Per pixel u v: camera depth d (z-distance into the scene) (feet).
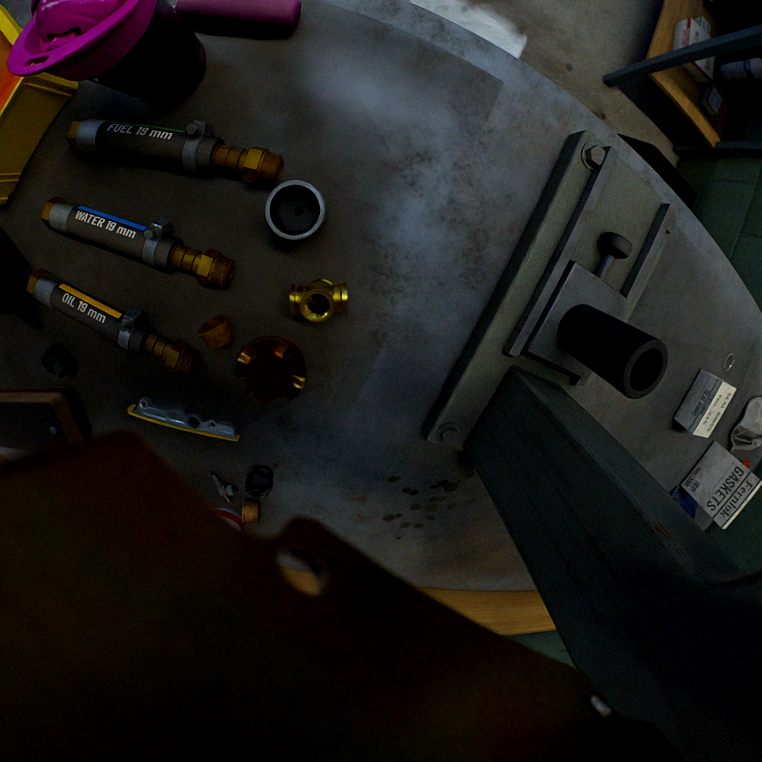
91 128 0.575
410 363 1.081
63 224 0.666
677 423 1.400
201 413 1.073
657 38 2.068
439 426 1.087
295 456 1.191
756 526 1.726
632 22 2.509
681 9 1.818
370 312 0.996
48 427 0.861
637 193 0.816
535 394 0.865
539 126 0.800
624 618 0.403
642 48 2.690
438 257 0.947
